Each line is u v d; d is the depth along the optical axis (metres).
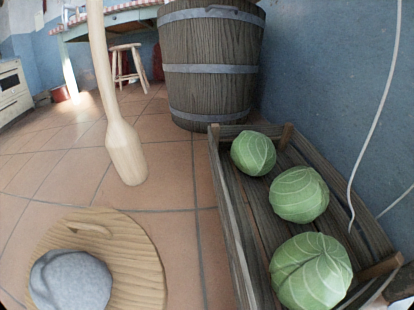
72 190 0.339
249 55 0.446
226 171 0.424
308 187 0.225
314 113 0.397
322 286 0.097
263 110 0.760
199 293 0.182
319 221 0.273
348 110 0.268
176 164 0.458
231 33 0.374
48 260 0.104
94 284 0.124
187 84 0.493
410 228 0.092
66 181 0.363
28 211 0.238
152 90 1.268
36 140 0.580
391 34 0.101
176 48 0.426
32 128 0.741
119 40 1.414
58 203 0.292
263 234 0.267
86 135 0.610
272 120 0.676
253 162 0.335
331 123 0.332
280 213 0.255
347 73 0.247
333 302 0.081
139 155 0.349
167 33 0.411
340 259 0.113
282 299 0.119
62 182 0.357
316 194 0.216
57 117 0.877
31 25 0.815
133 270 0.188
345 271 0.100
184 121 0.609
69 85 0.988
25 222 0.207
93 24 0.164
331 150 0.339
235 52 0.417
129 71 1.561
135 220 0.295
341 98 0.284
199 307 0.161
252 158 0.335
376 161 0.197
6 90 0.709
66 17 0.597
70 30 0.716
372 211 0.193
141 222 0.293
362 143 0.235
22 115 1.042
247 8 0.332
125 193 0.356
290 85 0.501
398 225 0.120
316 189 0.219
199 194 0.366
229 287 0.190
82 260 0.144
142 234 0.248
